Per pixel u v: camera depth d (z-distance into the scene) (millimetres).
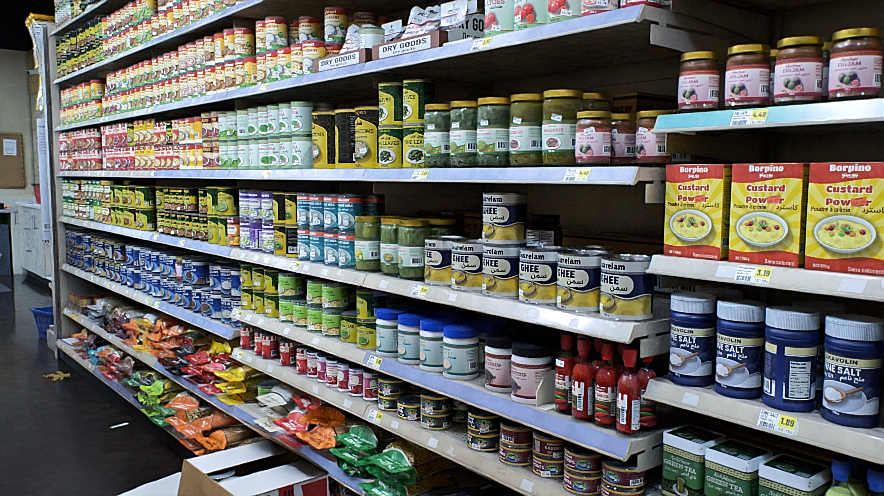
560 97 1609
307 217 2396
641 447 1438
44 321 5747
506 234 1685
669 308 1577
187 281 3253
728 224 1317
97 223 4250
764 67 1263
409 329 1976
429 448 1877
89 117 4299
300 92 2580
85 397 4191
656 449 1471
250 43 2701
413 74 2106
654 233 1879
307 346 2496
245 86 2659
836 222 1160
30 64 10089
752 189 1261
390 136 2008
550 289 1603
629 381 1430
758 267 1248
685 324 1378
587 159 1471
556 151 1543
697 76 1336
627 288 1422
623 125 1510
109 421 3785
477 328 1849
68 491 2954
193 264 3172
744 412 1277
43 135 4941
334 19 2346
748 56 1263
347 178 2122
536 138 1613
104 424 3740
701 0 1439
